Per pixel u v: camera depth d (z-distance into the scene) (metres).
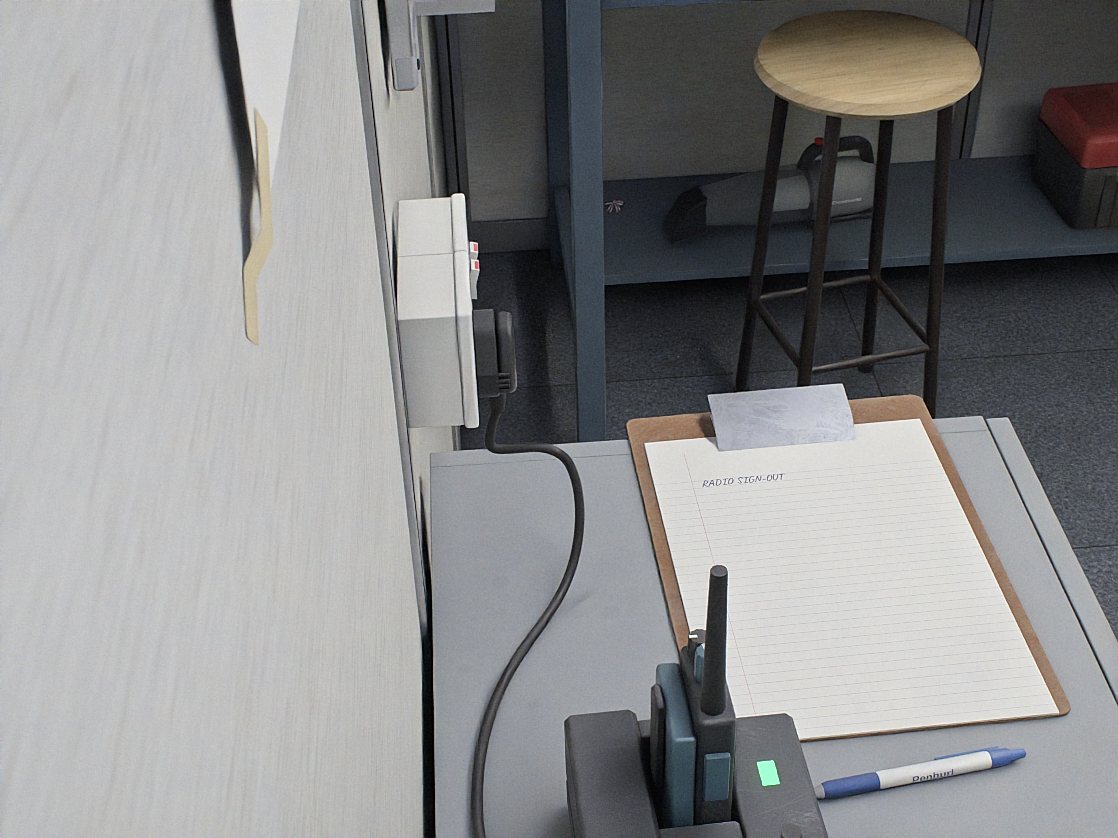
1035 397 2.719
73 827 0.201
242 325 0.369
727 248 2.785
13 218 0.193
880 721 0.975
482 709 0.998
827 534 1.110
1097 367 2.782
